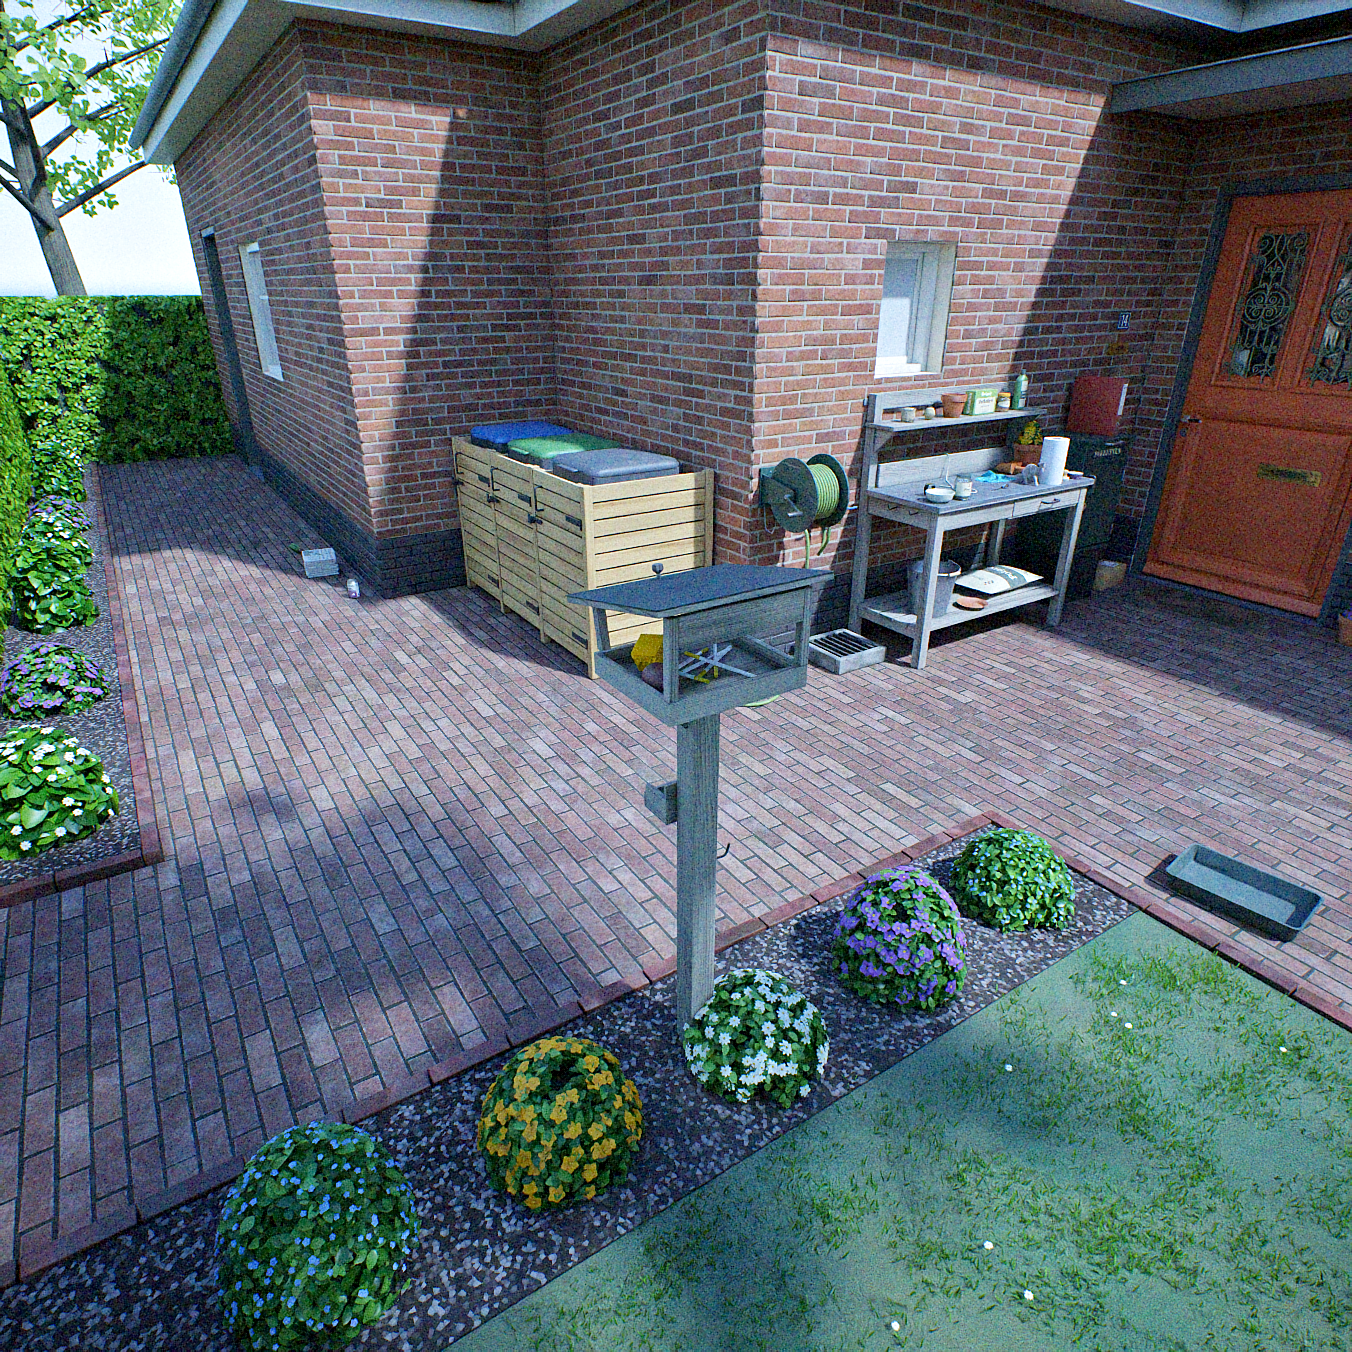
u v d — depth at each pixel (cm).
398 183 469.3
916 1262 171.9
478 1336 160.3
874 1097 207.4
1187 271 517.9
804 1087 205.8
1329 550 497.1
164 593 560.4
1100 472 503.3
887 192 393.9
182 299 955.9
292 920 270.3
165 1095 211.4
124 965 252.4
